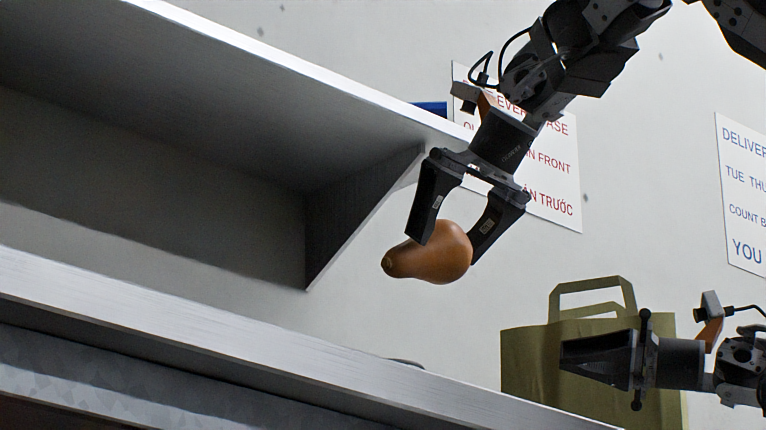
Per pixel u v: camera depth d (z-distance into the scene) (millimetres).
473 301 2731
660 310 3041
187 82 2246
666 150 3186
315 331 2494
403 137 2390
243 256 2443
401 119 2343
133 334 1440
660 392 2249
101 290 1426
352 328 2543
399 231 2664
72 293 1407
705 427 3034
